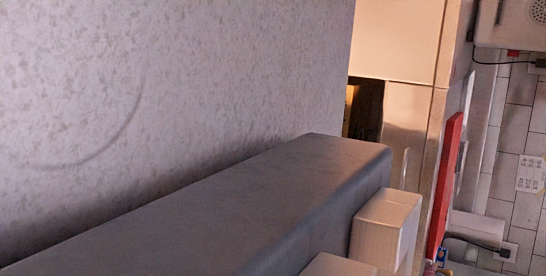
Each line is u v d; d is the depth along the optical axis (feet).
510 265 7.030
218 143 1.087
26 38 0.624
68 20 0.677
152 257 0.627
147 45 0.828
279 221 0.768
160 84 0.875
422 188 5.098
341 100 1.832
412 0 4.869
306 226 0.793
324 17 1.539
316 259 0.829
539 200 6.735
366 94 6.334
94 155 0.761
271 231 0.730
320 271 0.790
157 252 0.641
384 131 5.240
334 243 0.939
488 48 6.644
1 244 0.639
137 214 0.754
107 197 0.801
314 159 1.128
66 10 0.671
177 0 0.880
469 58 6.429
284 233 0.739
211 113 1.042
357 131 6.234
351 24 1.792
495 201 6.980
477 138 6.885
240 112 1.154
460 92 6.068
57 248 0.631
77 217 0.750
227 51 1.059
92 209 0.775
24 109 0.638
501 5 5.394
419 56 4.925
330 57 1.648
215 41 1.011
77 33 0.694
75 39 0.692
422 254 5.213
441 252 6.646
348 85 5.798
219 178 0.948
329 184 0.962
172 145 0.937
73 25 0.685
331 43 1.635
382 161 1.224
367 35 5.113
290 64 1.365
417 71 4.956
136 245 0.655
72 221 0.742
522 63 6.560
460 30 4.972
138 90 0.826
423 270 5.540
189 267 0.609
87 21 0.706
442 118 4.903
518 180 6.797
